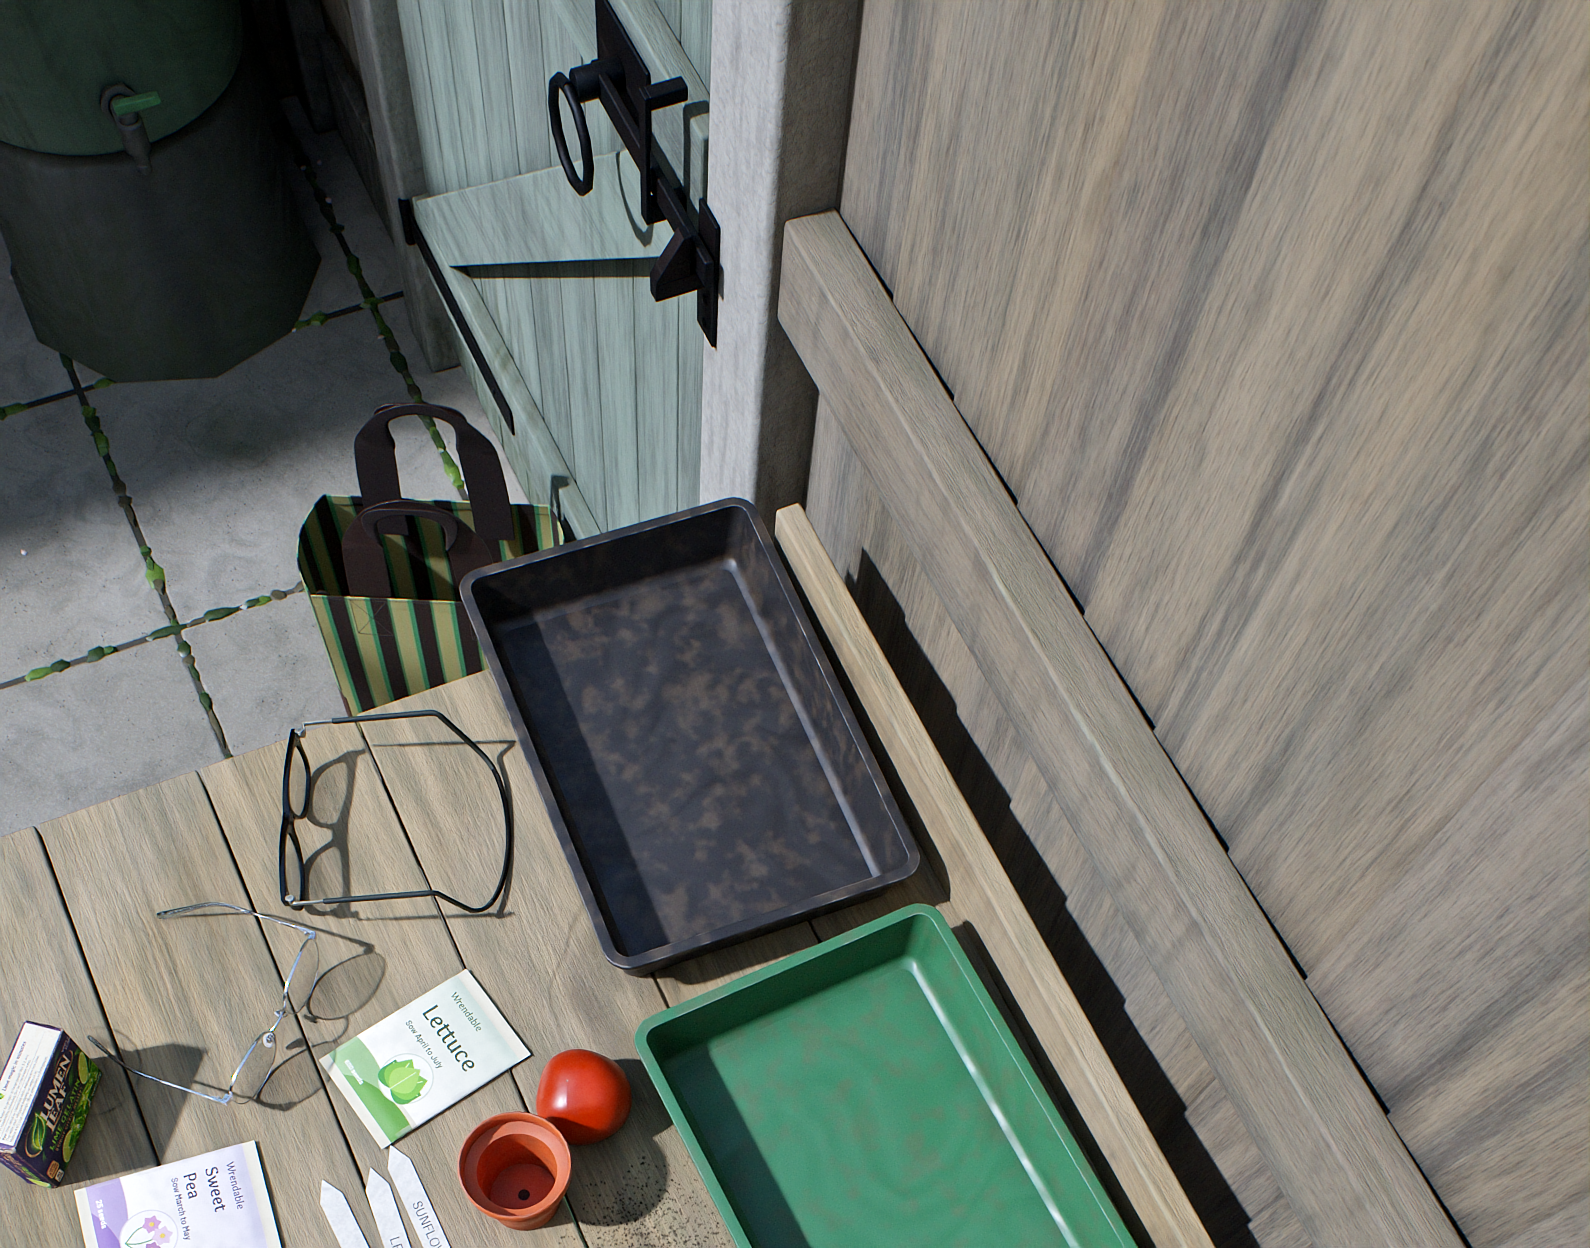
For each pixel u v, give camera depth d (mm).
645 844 1085
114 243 2050
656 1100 1029
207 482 2187
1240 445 726
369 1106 1014
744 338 1096
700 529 1129
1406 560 659
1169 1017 1011
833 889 1081
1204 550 785
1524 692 626
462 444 1752
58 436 2199
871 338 963
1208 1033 886
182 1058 1022
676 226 1094
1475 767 669
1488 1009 722
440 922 1062
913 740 1049
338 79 2236
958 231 882
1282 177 631
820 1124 1026
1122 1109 973
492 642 1107
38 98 1849
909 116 886
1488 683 640
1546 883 652
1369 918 766
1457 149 547
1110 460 831
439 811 1089
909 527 993
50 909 1051
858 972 1056
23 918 1048
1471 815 671
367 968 1049
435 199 1863
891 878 1033
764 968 1008
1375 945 772
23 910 1050
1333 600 708
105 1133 1003
